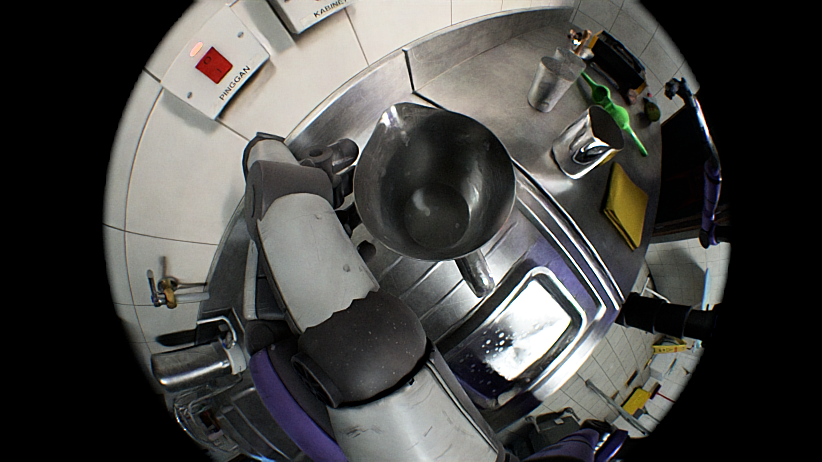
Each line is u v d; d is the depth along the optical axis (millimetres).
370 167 151
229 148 143
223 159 144
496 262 256
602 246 225
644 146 227
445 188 277
